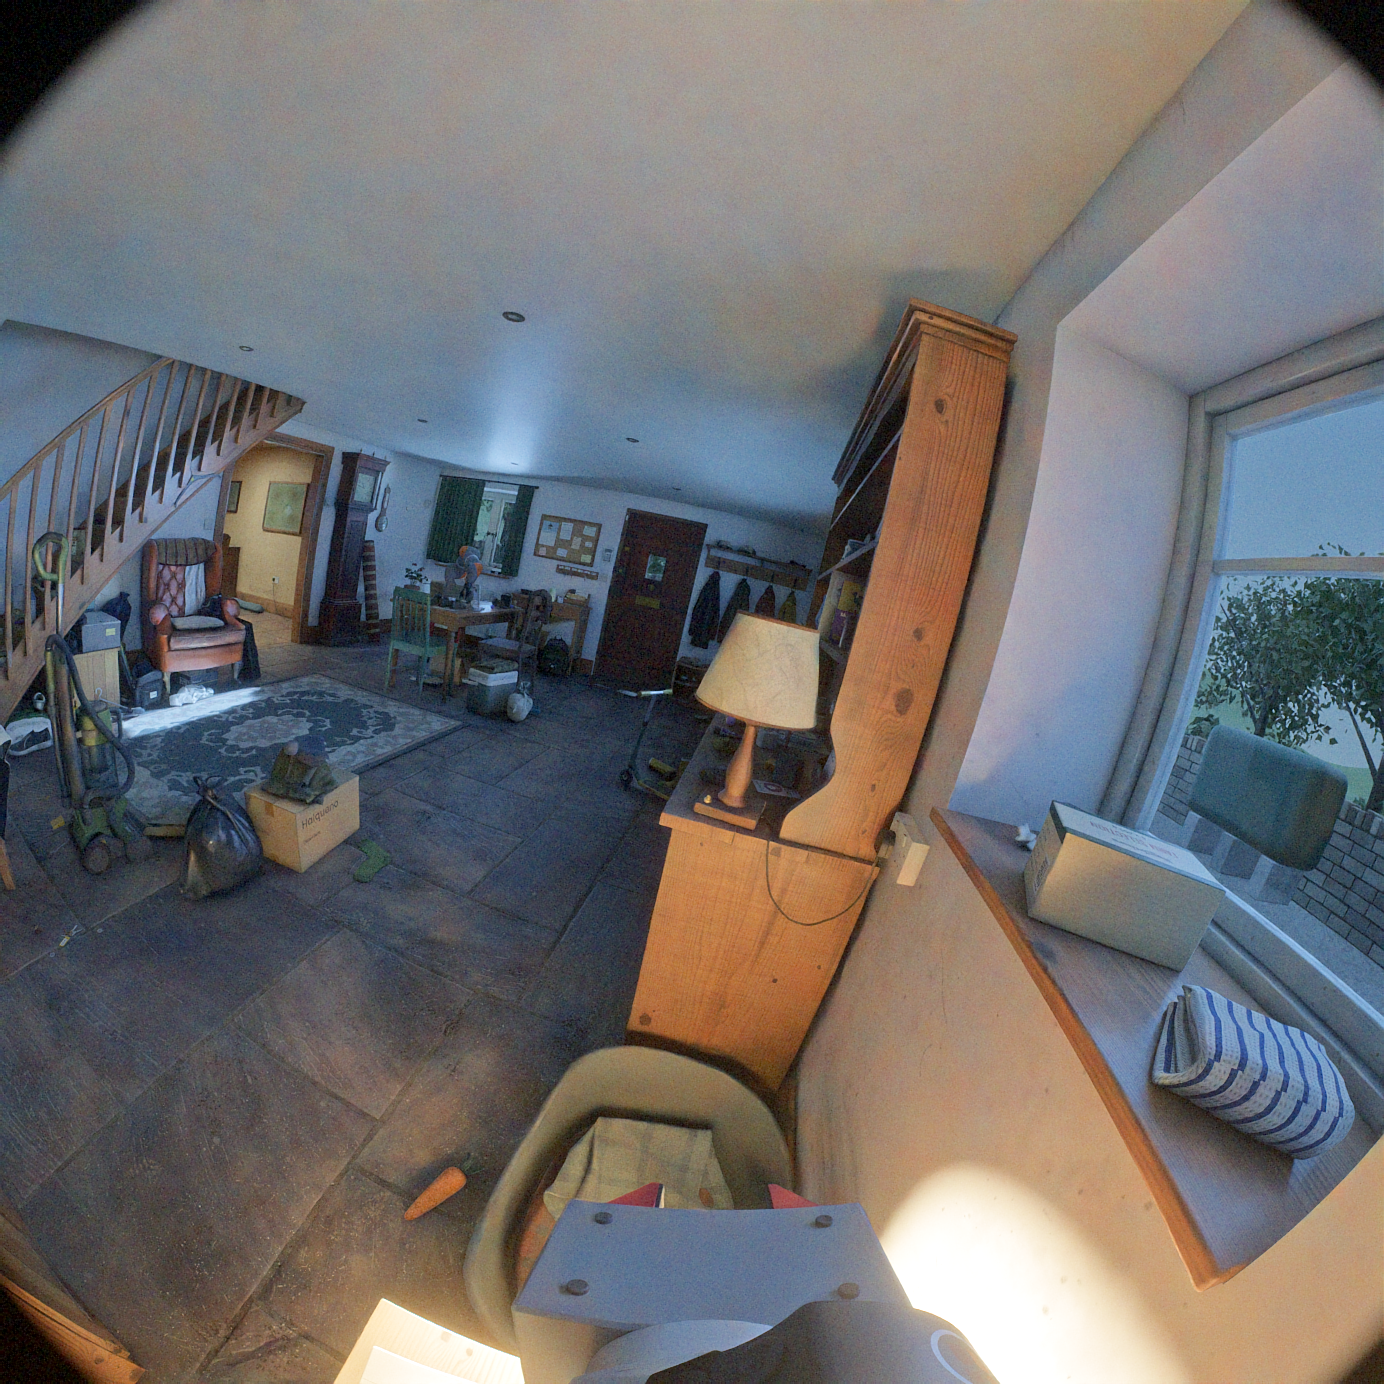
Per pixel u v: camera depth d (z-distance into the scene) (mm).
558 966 1663
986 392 863
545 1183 841
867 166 626
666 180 776
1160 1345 92
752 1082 1253
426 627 3647
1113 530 729
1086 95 282
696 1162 976
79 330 866
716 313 1391
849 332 1321
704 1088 1118
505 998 1445
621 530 5929
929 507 930
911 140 525
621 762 3758
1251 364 453
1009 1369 175
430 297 1392
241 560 5339
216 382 2467
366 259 1074
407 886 1798
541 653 6319
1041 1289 220
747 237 957
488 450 4433
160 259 696
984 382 858
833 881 1097
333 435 4011
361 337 1733
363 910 1579
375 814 2188
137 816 1371
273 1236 477
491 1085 1119
